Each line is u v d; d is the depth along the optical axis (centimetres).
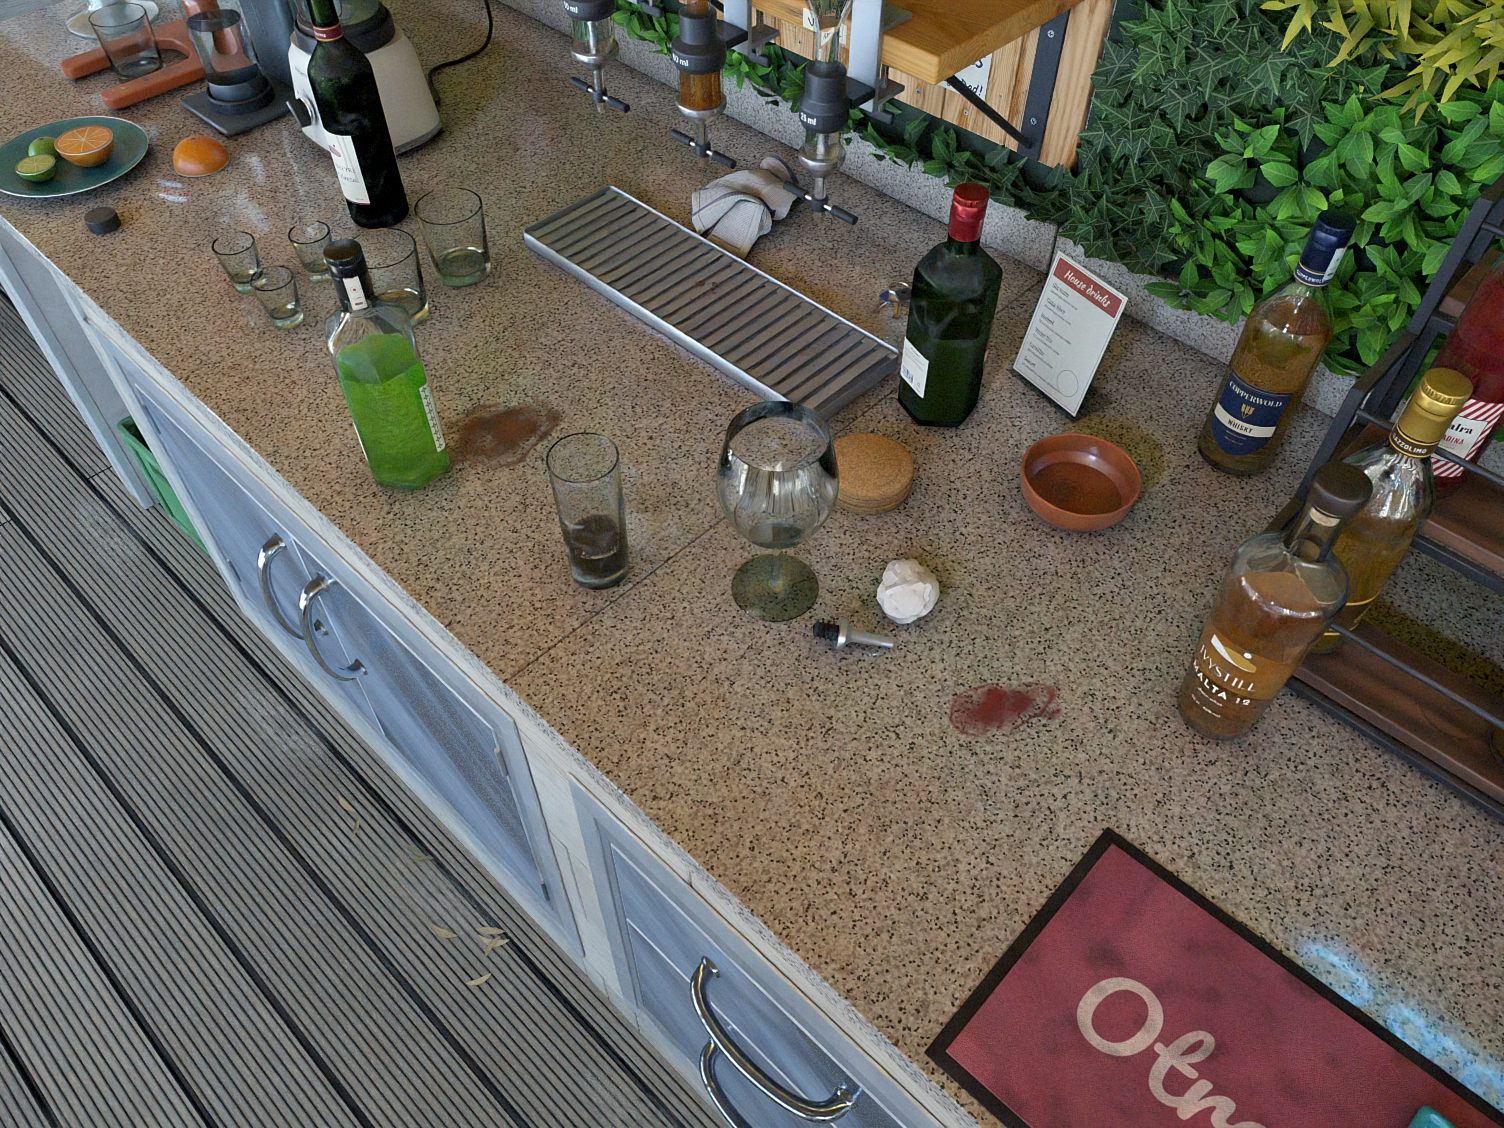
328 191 153.2
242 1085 167.3
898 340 133.1
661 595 108.3
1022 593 108.6
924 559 111.3
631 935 136.6
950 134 139.8
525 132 163.2
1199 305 123.4
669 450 121.1
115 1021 173.3
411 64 153.3
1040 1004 83.2
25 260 197.4
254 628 221.6
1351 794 94.8
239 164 157.5
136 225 147.8
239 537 175.5
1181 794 94.7
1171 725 99.1
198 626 221.9
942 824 92.9
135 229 147.3
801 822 93.0
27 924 183.0
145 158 158.4
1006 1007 83.1
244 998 175.5
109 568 231.4
